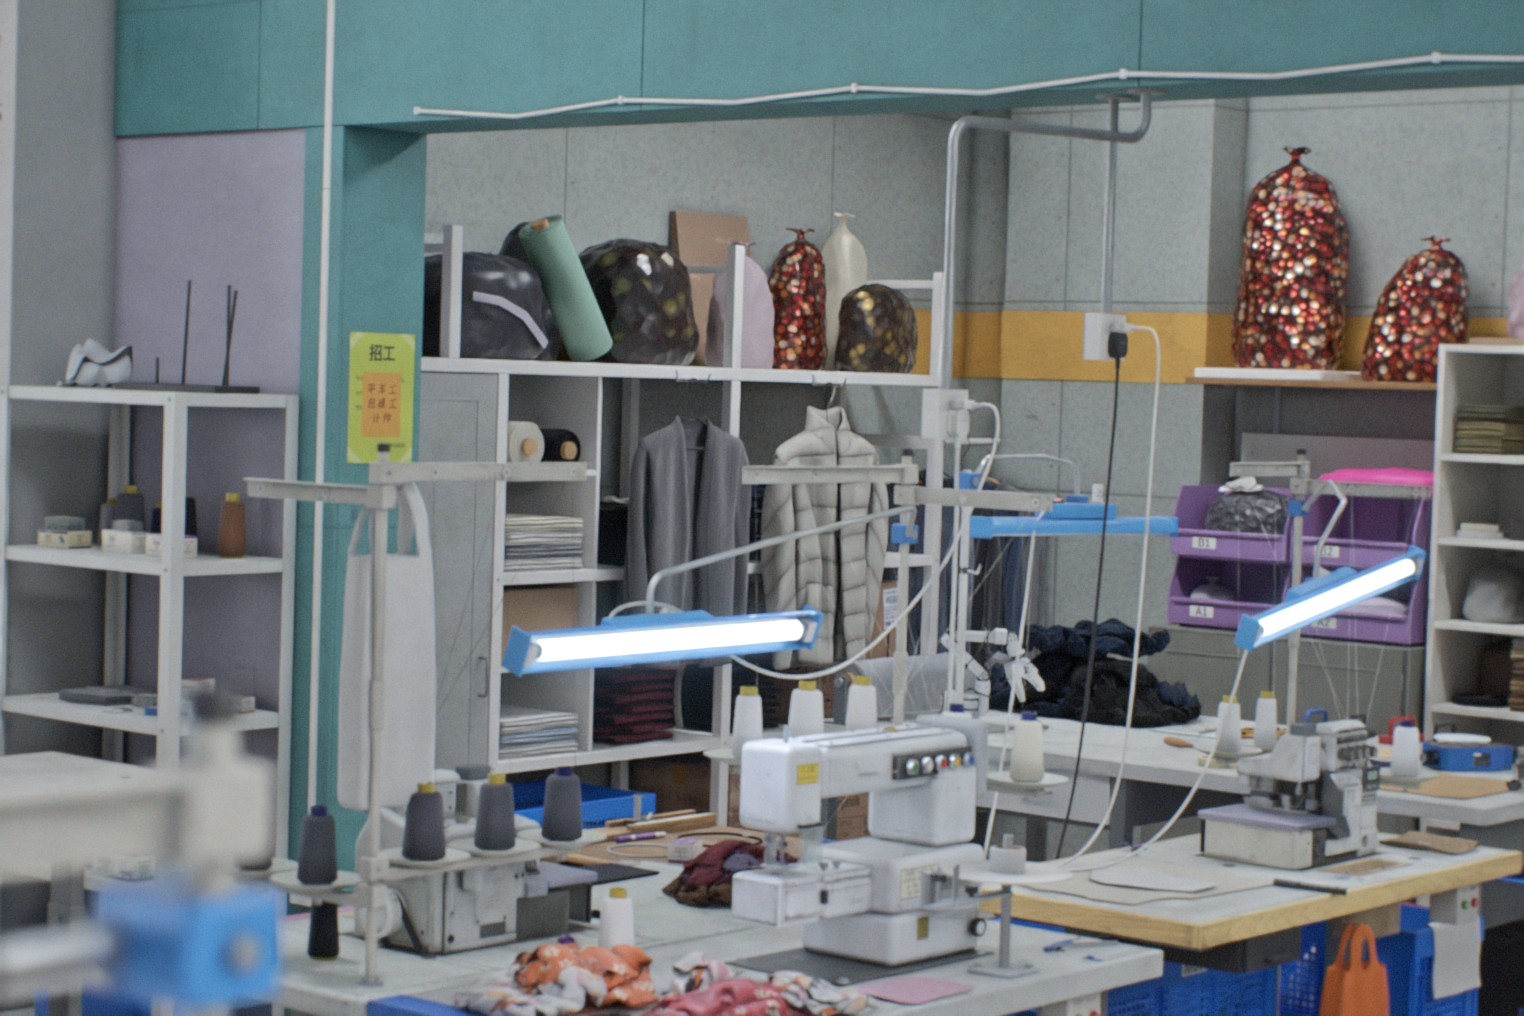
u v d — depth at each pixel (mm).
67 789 927
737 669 8522
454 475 4312
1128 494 9301
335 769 6767
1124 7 5310
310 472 6772
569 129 8451
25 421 7080
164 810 965
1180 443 9173
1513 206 8650
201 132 7029
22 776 6235
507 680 8222
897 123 9611
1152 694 7538
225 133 6971
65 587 7194
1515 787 6413
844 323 8940
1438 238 8607
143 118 7153
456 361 7541
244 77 6905
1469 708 8342
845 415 8651
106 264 7236
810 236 9303
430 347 7696
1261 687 8656
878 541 8740
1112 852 5667
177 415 6524
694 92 5988
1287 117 9137
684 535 8122
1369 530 8827
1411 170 8864
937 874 4309
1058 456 9473
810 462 8519
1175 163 9171
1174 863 5558
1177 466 9182
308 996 4216
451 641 7583
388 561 4241
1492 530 8370
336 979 4270
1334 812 5740
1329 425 9057
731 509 8257
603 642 4171
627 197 8651
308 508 6779
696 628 4357
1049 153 9479
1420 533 8435
